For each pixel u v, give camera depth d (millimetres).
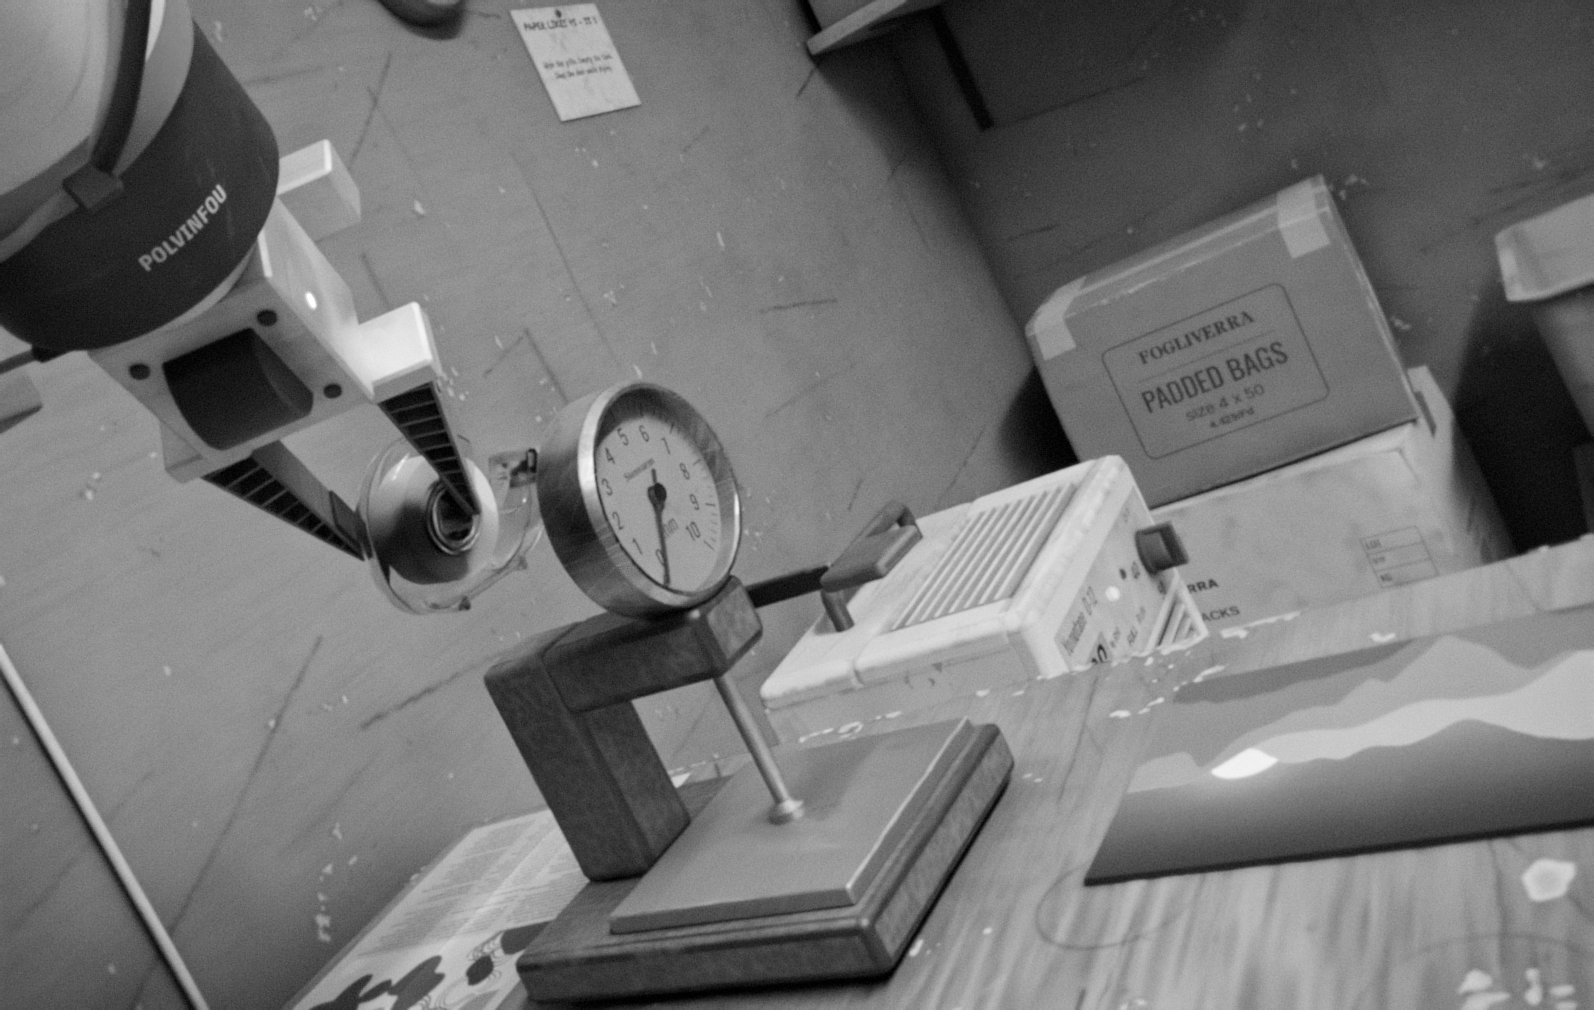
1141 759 576
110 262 396
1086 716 636
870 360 1672
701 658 560
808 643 1151
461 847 876
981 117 2030
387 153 1108
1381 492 1622
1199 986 428
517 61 1291
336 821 869
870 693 1057
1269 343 1663
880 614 1133
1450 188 1808
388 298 1055
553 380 1180
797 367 1524
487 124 1224
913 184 1959
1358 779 485
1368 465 1618
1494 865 416
